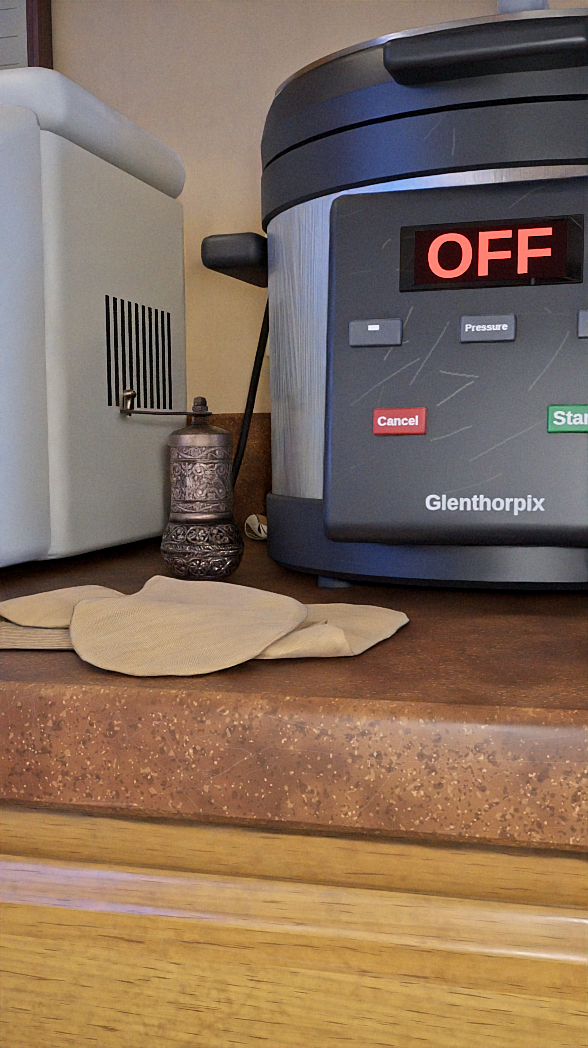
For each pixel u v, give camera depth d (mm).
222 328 1003
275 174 597
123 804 360
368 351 515
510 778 326
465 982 347
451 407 502
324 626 407
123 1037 380
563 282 489
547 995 340
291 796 344
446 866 367
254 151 983
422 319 508
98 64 1015
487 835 329
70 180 678
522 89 501
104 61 1014
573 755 321
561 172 503
